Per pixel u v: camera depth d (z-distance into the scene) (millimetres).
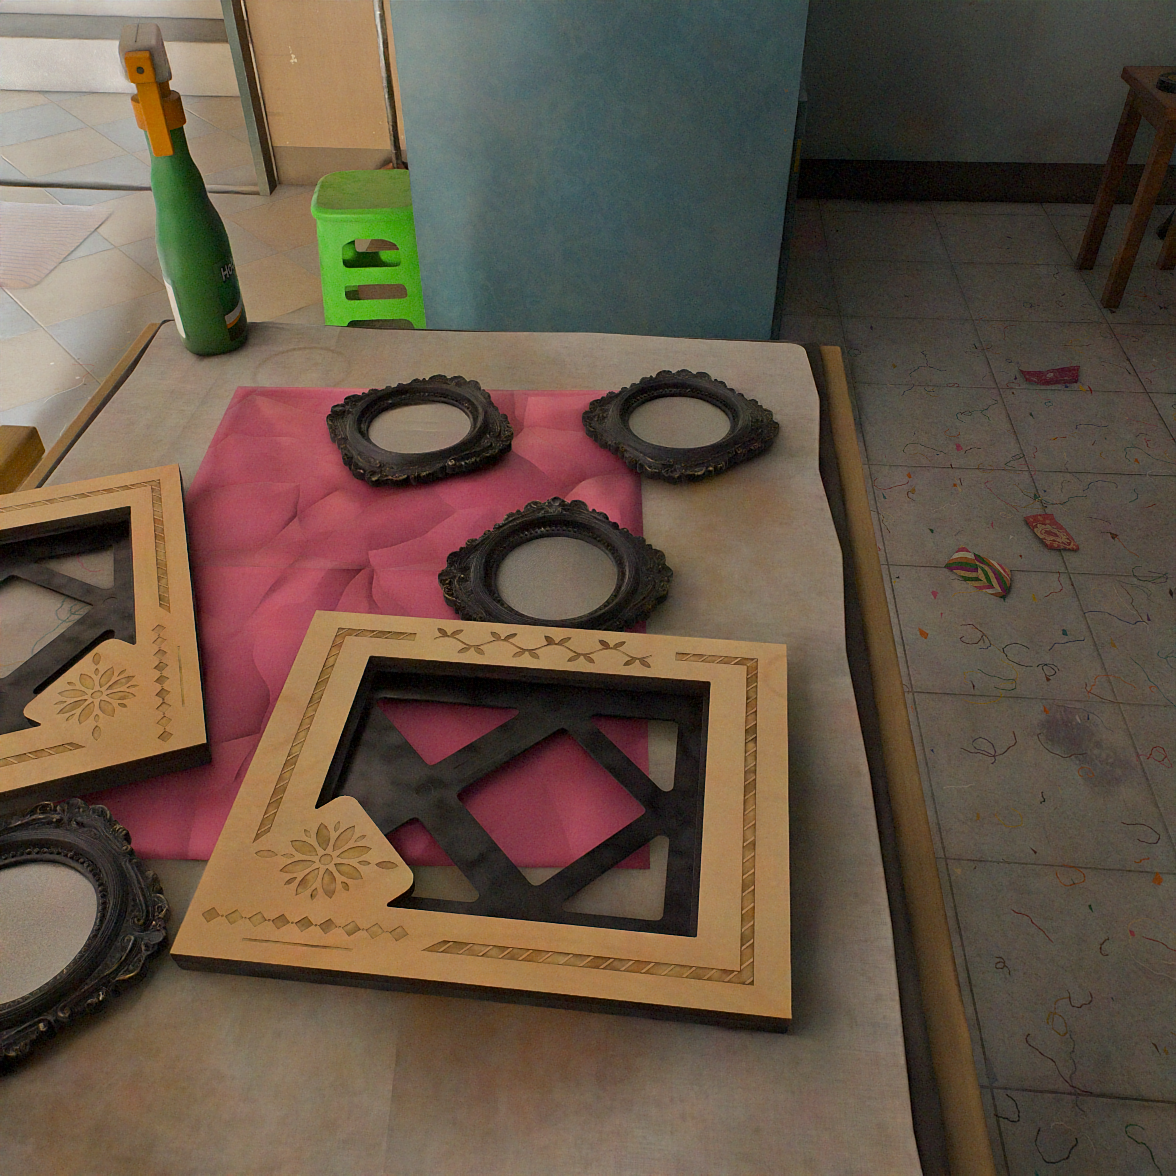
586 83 1722
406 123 1784
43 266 2827
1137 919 1416
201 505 722
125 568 665
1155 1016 1319
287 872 488
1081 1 2777
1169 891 1446
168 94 772
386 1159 418
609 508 717
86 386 2403
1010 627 1820
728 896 475
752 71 1692
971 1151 434
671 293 1939
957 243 2917
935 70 2904
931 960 495
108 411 809
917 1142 425
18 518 680
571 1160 417
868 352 2495
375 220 2369
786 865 485
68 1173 415
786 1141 421
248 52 2976
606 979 449
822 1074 440
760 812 505
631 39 1676
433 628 595
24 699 584
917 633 1810
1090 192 3078
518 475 745
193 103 3771
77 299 2706
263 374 847
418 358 864
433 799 532
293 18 2945
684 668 570
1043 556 1955
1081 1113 1235
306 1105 433
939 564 1941
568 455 762
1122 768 1598
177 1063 446
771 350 870
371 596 654
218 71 3769
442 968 454
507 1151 419
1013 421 2280
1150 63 2857
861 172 3089
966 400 2341
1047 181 3067
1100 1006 1329
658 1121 427
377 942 463
